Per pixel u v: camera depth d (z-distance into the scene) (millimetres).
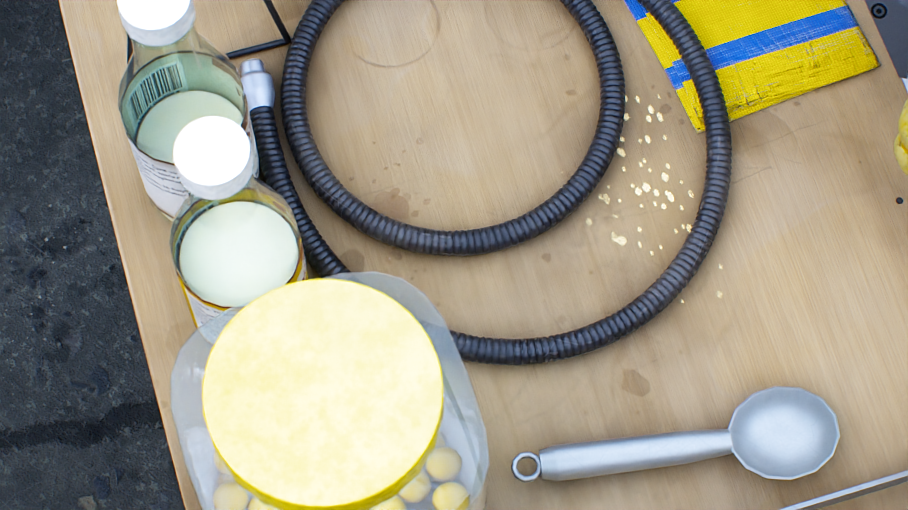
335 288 792
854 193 1045
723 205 1028
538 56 1074
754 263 1030
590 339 999
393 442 768
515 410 999
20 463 1747
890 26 959
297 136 1040
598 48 1061
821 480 986
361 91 1065
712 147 1038
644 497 982
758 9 1083
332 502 759
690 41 1058
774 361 1009
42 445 1754
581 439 993
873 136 1058
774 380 1006
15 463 1747
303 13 1083
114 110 1060
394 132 1056
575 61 1073
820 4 1085
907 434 995
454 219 1038
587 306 1020
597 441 976
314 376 778
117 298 1807
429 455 786
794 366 1008
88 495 1737
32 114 1877
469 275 1026
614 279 1026
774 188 1046
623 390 1003
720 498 982
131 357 1786
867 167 1051
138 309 1018
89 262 1820
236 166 823
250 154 831
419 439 769
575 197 1028
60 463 1748
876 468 988
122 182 1044
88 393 1773
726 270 1028
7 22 1914
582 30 1073
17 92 1885
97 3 1085
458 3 1086
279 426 771
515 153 1052
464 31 1079
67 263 1820
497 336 1014
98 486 1740
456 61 1072
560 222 1037
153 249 1030
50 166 1856
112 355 1786
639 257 1030
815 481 986
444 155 1051
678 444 971
